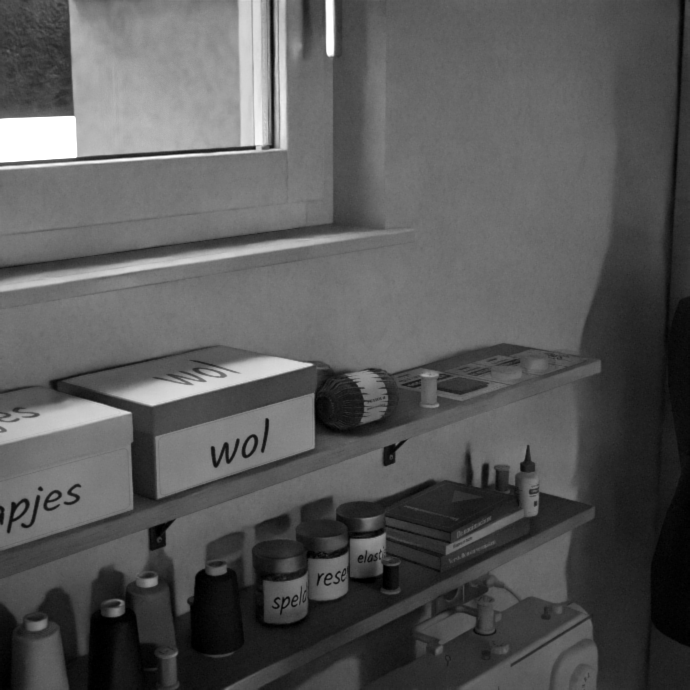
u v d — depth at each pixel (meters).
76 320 1.445
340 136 1.869
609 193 2.315
